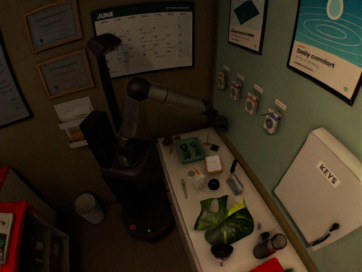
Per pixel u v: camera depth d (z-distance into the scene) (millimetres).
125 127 711
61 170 1216
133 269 1155
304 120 479
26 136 911
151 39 857
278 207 673
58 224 1400
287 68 497
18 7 448
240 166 1013
